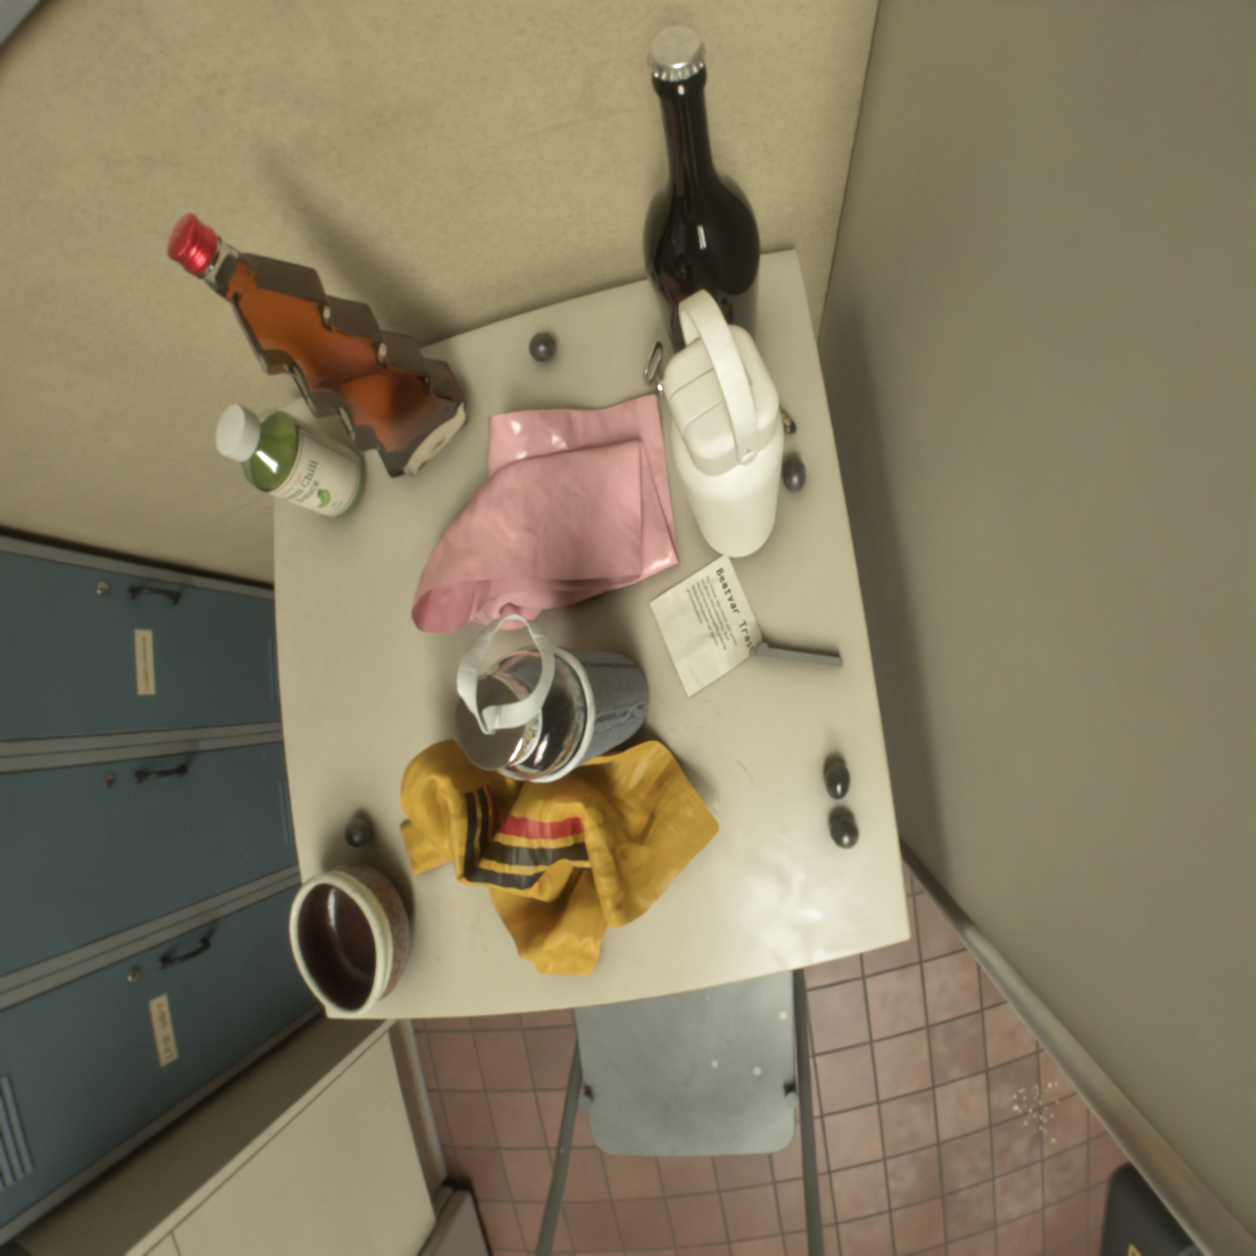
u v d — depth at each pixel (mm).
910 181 300
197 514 657
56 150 174
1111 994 197
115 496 523
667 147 271
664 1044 685
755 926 428
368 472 462
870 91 332
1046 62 156
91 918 508
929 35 233
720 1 272
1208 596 134
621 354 470
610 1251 1057
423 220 368
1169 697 156
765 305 474
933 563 376
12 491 402
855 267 453
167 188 243
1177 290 127
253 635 957
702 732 442
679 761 440
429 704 443
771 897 430
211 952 720
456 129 307
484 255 424
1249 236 99
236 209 286
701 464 256
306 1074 763
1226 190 102
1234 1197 116
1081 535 197
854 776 438
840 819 420
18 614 458
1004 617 276
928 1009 1115
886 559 503
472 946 425
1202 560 135
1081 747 213
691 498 320
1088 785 210
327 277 382
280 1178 599
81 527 547
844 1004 1118
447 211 368
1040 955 264
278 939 886
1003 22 172
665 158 379
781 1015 689
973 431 281
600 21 268
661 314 395
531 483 417
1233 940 128
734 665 444
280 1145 622
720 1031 687
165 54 175
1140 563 164
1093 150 146
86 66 151
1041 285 194
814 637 448
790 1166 1082
